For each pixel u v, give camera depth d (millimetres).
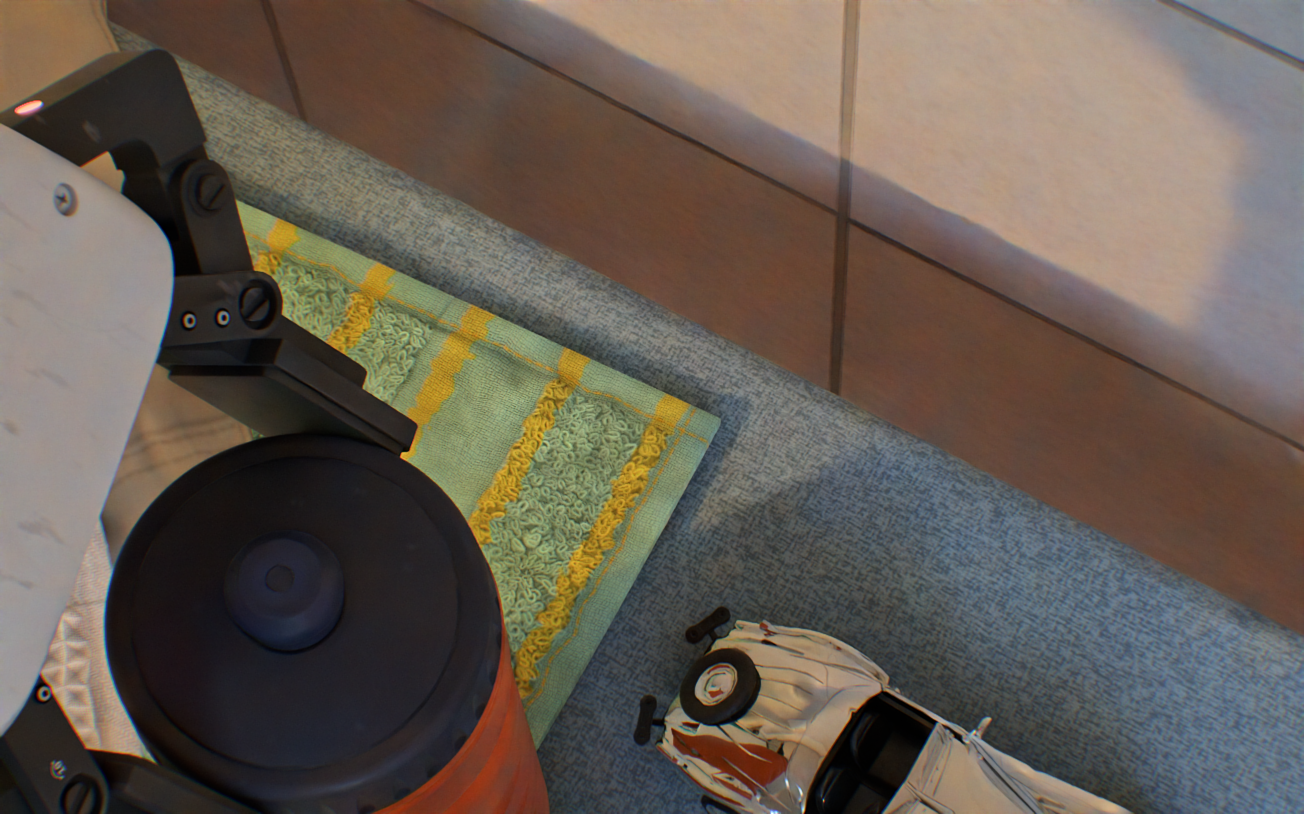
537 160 983
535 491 780
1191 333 838
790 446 787
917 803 722
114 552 767
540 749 762
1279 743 757
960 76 776
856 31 785
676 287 1017
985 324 907
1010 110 778
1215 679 763
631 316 800
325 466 588
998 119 786
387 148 1047
